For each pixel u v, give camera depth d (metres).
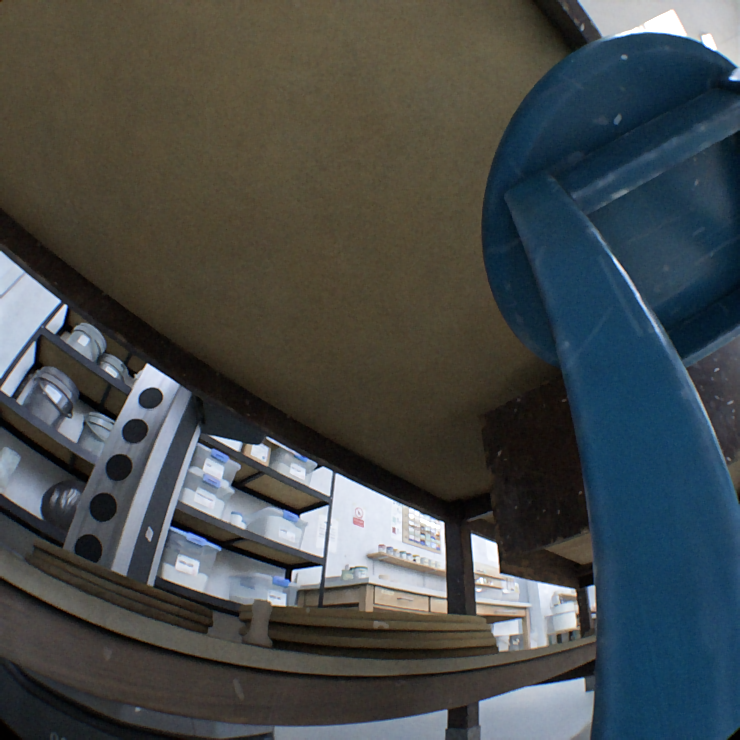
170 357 0.686
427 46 0.346
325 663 0.151
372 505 3.338
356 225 0.534
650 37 0.117
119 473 0.593
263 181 0.485
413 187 0.488
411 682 0.184
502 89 0.377
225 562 2.050
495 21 0.310
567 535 0.457
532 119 0.172
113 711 0.232
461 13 0.308
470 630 0.287
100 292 0.610
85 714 0.204
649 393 0.070
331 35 0.338
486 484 1.087
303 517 2.711
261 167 0.469
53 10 0.222
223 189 0.491
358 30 0.334
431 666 0.196
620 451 0.067
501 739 0.749
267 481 2.344
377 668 0.169
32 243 0.507
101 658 0.085
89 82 0.337
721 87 0.115
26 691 0.180
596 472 0.069
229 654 0.122
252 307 0.648
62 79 0.319
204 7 0.293
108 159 0.435
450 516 1.134
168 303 0.644
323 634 0.266
